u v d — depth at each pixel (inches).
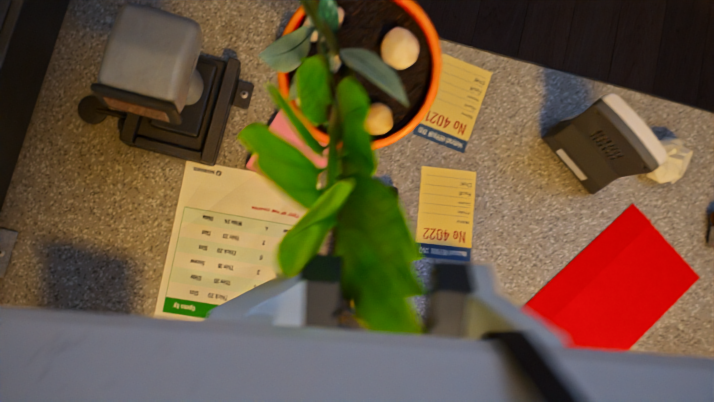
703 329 31.41
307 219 5.74
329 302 6.32
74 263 28.83
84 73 30.01
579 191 31.71
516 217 31.21
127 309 28.79
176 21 22.91
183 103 23.61
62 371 4.35
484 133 31.62
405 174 30.93
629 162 27.20
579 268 31.04
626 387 4.47
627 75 72.55
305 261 6.34
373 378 4.42
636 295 31.21
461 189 31.10
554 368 4.47
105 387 4.24
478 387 4.39
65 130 29.57
